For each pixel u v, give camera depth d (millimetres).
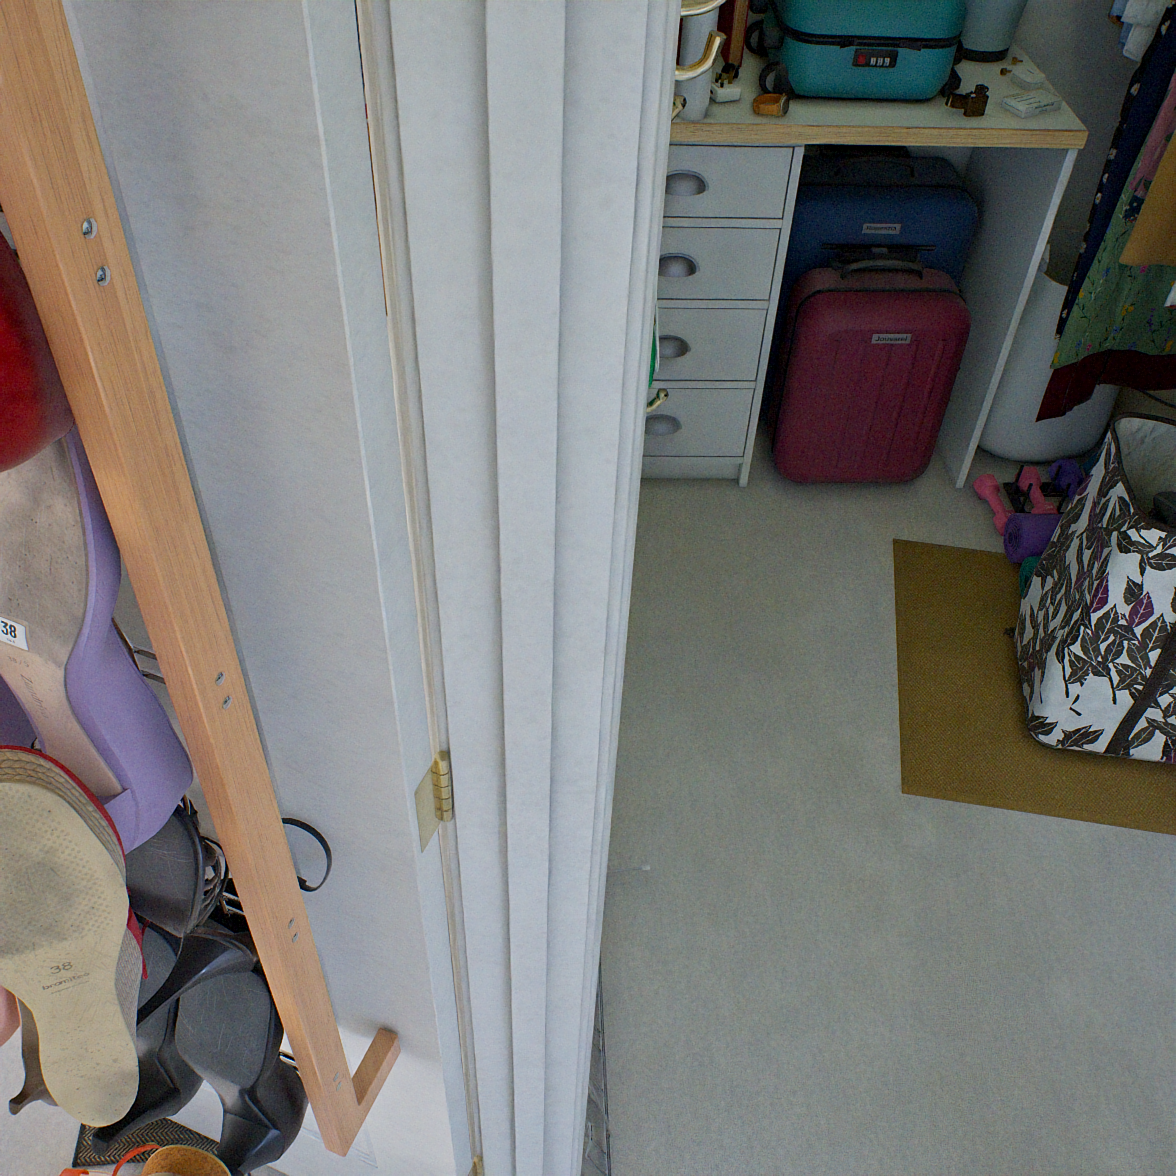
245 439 602
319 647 704
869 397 2470
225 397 587
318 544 637
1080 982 1844
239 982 854
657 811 2047
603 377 595
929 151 2630
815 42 2059
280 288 524
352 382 546
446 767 818
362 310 533
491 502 652
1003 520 2577
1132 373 2480
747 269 2299
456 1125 1221
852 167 2521
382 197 540
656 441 2594
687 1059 1734
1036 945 1888
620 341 581
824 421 2508
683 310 2359
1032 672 2188
